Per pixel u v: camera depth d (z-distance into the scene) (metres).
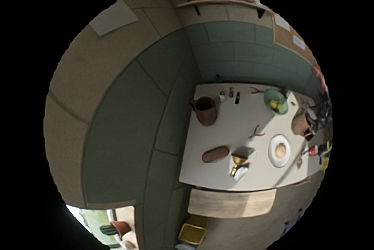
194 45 0.684
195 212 0.576
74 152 0.072
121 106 0.204
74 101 0.070
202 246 0.471
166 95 0.409
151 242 0.169
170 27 0.325
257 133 0.445
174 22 0.343
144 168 0.288
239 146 0.460
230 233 0.524
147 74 0.278
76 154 0.076
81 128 0.097
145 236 0.167
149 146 0.320
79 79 0.067
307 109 0.267
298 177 0.185
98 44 0.068
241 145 0.458
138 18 0.119
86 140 0.109
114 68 0.154
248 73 0.834
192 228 0.681
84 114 0.103
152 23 0.197
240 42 0.508
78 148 0.085
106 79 0.142
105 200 0.113
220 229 0.628
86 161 0.100
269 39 0.289
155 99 0.340
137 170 0.256
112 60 0.137
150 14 0.149
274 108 0.410
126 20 0.083
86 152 0.105
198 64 0.922
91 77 0.099
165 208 0.386
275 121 0.416
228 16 0.270
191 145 0.563
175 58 0.448
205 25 0.436
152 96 0.322
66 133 0.054
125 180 0.203
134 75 0.226
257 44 0.434
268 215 0.435
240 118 0.520
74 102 0.071
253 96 0.540
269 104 0.429
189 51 0.654
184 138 0.637
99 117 0.143
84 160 0.095
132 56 0.195
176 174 0.531
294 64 0.299
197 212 0.572
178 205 0.555
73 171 0.055
